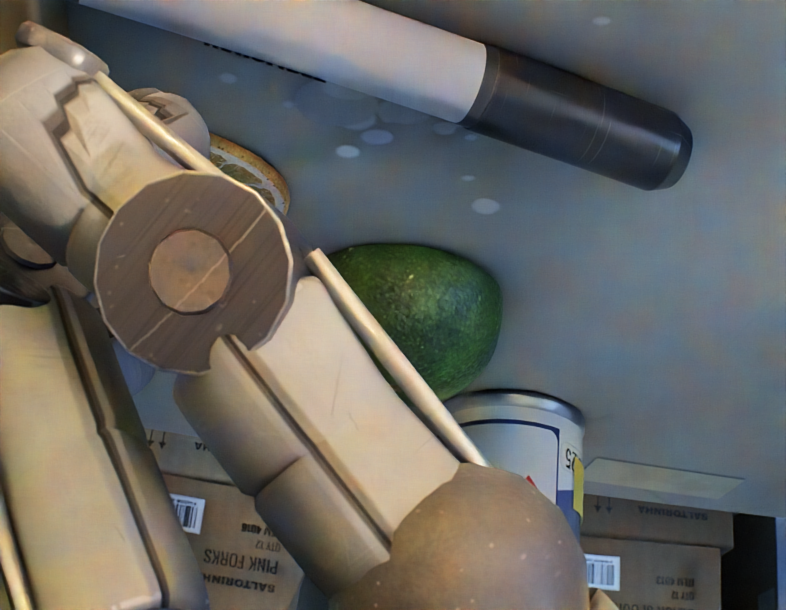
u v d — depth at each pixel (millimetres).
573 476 371
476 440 369
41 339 103
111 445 97
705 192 268
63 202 94
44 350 103
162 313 92
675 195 270
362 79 217
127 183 96
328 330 94
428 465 93
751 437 393
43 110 95
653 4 215
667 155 232
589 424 395
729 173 260
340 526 89
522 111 223
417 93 219
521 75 222
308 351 93
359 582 90
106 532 92
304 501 90
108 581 89
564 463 369
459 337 301
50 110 95
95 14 232
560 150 230
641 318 325
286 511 91
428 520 89
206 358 91
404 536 89
